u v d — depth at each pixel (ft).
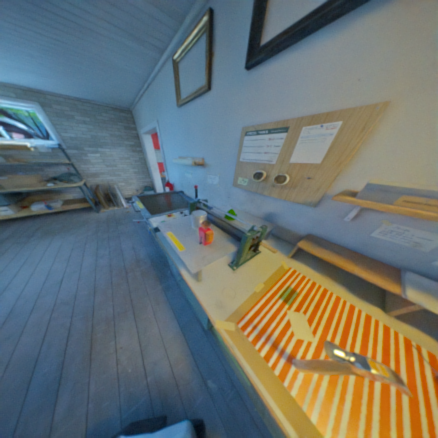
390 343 1.371
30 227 7.207
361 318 1.579
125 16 2.865
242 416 2.162
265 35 1.985
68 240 6.269
